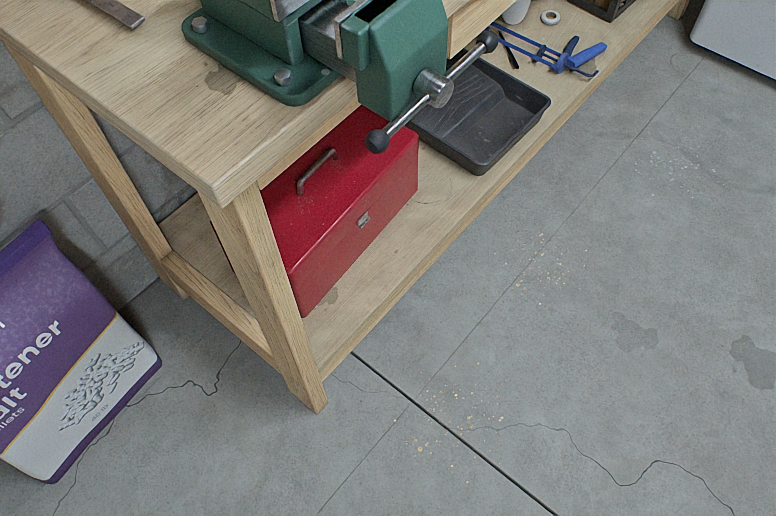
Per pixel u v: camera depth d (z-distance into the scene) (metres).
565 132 1.833
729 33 1.859
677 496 1.316
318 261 1.244
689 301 1.546
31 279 1.114
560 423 1.400
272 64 0.684
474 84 1.629
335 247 1.277
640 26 1.780
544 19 1.785
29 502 1.340
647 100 1.890
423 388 1.450
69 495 1.345
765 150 1.782
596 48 1.701
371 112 1.377
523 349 1.491
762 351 1.475
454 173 1.527
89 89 0.693
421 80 0.609
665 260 1.606
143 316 1.559
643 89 1.914
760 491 1.317
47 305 1.127
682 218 1.671
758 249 1.617
